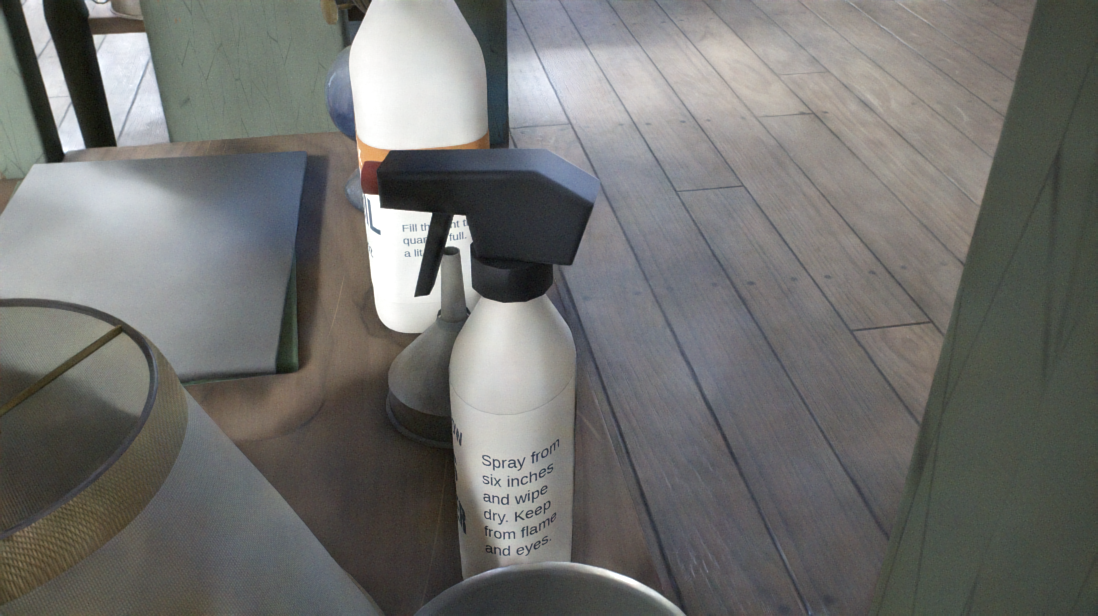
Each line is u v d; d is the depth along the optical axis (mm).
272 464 567
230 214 771
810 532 770
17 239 738
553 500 452
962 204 1202
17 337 381
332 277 728
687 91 1484
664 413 884
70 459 456
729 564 743
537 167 378
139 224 757
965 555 131
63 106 1428
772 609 710
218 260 716
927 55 1610
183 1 909
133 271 703
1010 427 119
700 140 1345
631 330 986
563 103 1445
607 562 510
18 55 807
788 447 848
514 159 386
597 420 600
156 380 326
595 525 530
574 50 1621
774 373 931
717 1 1831
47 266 708
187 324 651
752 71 1550
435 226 402
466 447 431
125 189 803
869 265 1087
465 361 417
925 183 1246
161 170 831
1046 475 113
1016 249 114
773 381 922
